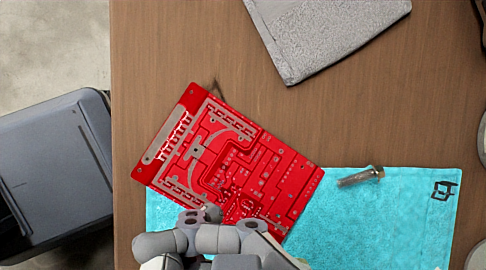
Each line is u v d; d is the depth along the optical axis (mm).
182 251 133
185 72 254
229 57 259
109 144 872
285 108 276
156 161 254
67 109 812
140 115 252
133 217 264
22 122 797
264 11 244
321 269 306
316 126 285
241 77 264
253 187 274
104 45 1038
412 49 293
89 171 847
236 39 258
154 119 255
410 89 299
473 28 302
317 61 262
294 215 284
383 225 312
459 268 347
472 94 314
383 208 309
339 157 295
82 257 1134
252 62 264
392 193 308
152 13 242
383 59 288
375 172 273
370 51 284
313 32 256
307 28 254
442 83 305
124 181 258
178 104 254
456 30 299
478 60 309
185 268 138
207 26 252
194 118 257
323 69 278
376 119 296
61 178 835
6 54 985
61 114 810
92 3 1011
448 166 322
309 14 251
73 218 858
